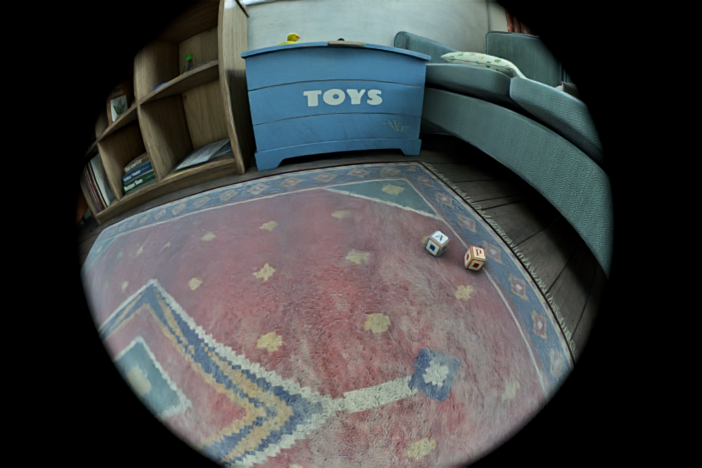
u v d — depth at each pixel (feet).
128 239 1.173
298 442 0.377
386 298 0.925
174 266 1.009
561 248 1.083
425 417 0.449
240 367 0.616
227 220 1.399
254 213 1.461
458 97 1.628
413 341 0.740
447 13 1.704
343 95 1.807
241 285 0.962
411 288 0.962
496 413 0.343
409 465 0.258
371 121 2.086
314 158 2.331
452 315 0.817
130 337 0.490
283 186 1.769
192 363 0.561
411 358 0.678
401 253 1.150
